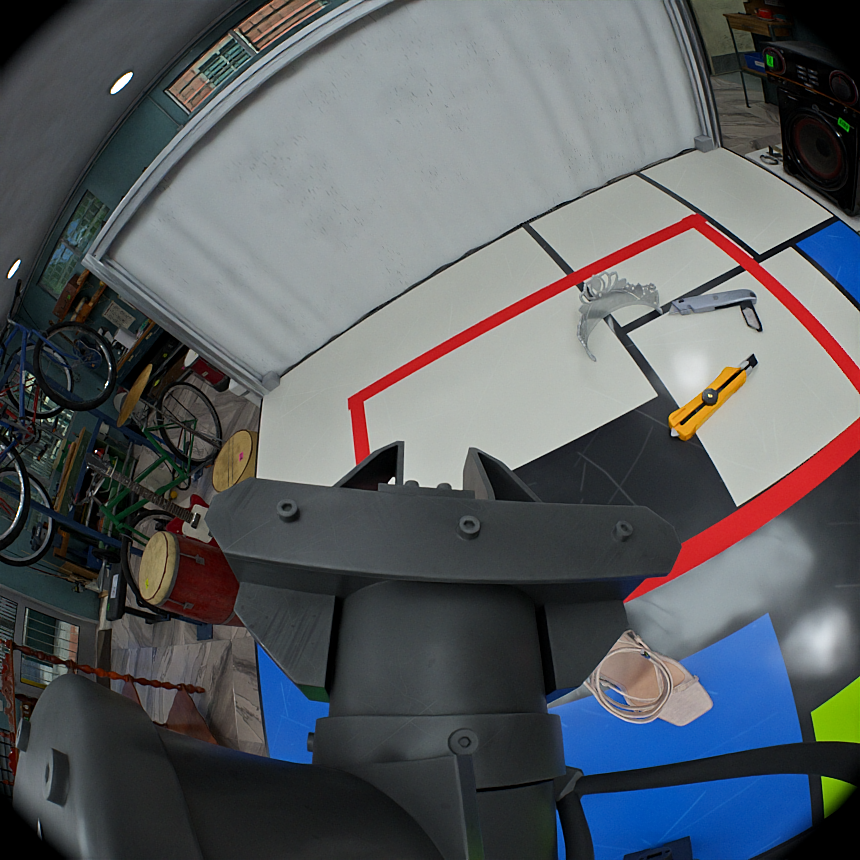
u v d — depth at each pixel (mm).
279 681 603
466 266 877
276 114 559
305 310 947
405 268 911
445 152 692
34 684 3191
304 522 79
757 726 240
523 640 85
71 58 682
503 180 764
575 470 530
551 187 788
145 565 1248
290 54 438
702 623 347
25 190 1378
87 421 3915
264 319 936
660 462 467
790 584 300
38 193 1640
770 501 358
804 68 367
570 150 714
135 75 1516
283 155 632
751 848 136
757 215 517
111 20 664
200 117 483
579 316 587
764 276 471
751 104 1673
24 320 3193
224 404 3171
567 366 614
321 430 861
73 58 697
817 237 421
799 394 379
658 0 365
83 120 1422
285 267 834
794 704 224
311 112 574
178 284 792
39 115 856
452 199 787
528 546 81
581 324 589
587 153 714
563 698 390
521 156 718
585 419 557
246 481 85
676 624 364
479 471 136
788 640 270
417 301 905
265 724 568
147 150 2405
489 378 686
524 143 694
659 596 392
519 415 620
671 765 56
